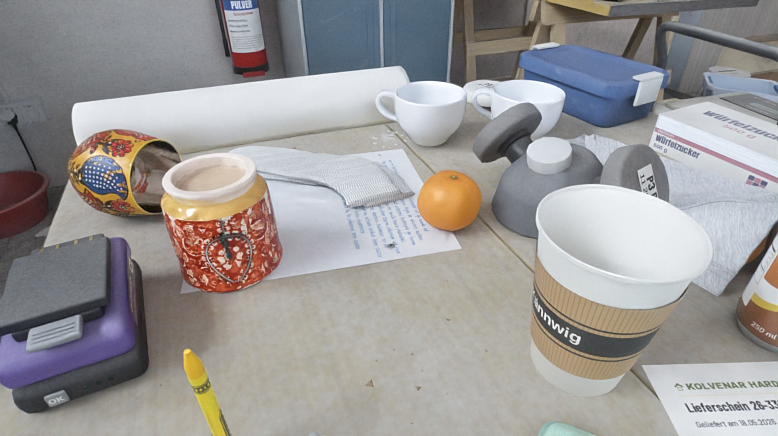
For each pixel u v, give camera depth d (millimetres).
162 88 1922
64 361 258
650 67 656
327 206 464
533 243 414
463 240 417
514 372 298
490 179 512
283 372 297
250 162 356
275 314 340
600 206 283
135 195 468
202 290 358
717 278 359
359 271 381
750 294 311
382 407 277
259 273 365
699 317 337
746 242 347
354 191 463
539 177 407
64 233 425
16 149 1822
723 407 275
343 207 462
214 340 319
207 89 570
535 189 406
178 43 1857
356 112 615
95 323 271
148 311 342
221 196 321
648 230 273
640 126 642
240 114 563
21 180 1810
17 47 1649
